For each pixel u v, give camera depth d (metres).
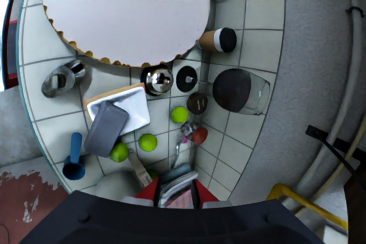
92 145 0.178
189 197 0.484
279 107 0.264
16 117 0.424
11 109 0.378
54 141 0.174
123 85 0.245
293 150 0.250
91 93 0.205
